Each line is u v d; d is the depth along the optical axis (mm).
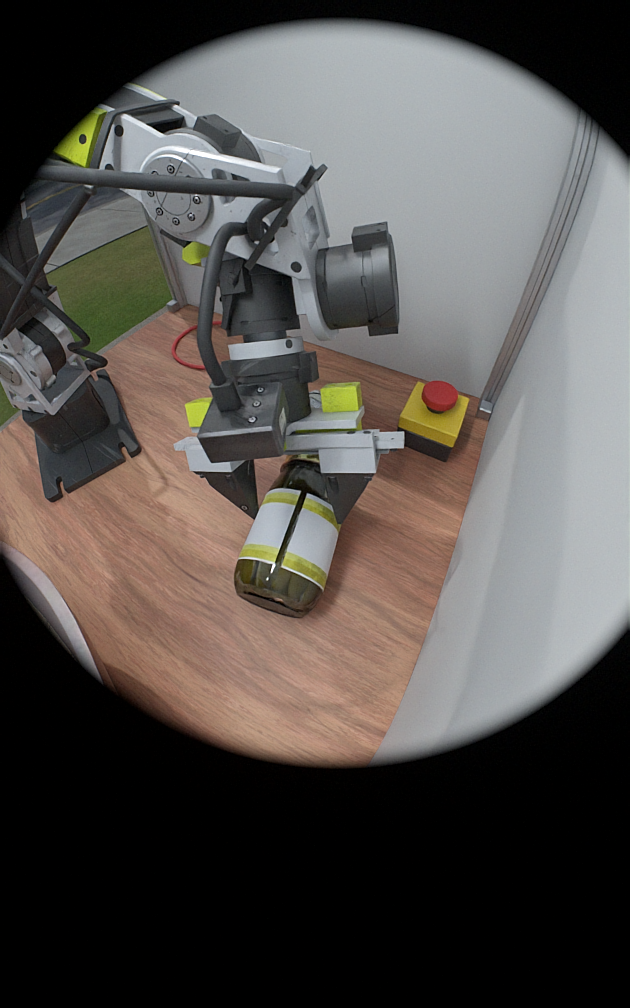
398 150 318
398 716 210
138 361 537
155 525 337
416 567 309
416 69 260
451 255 364
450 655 170
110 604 277
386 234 192
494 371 410
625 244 127
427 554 318
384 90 285
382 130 311
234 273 207
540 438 176
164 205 164
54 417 359
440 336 438
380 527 339
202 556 316
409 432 390
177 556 315
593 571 77
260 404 179
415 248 379
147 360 539
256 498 302
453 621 200
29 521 329
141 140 149
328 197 387
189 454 271
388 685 240
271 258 183
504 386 407
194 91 364
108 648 248
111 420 430
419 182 329
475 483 353
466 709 109
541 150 258
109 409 444
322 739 210
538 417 195
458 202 324
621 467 83
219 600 287
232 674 244
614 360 111
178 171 151
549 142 251
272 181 153
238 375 234
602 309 140
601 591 69
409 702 203
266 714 223
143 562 308
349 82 292
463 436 423
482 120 266
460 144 288
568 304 209
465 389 474
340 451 238
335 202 388
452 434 358
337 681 242
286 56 296
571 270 228
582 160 236
